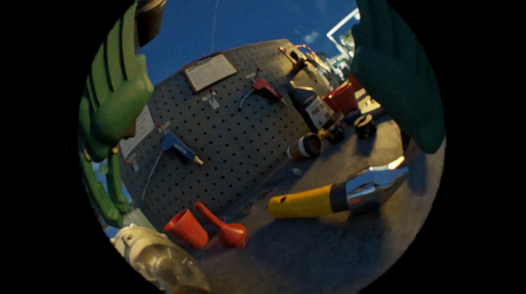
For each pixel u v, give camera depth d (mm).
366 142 188
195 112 378
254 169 414
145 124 294
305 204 132
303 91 416
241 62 479
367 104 254
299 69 555
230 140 404
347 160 199
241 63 478
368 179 77
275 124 497
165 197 281
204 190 357
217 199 349
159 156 291
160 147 311
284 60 576
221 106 414
